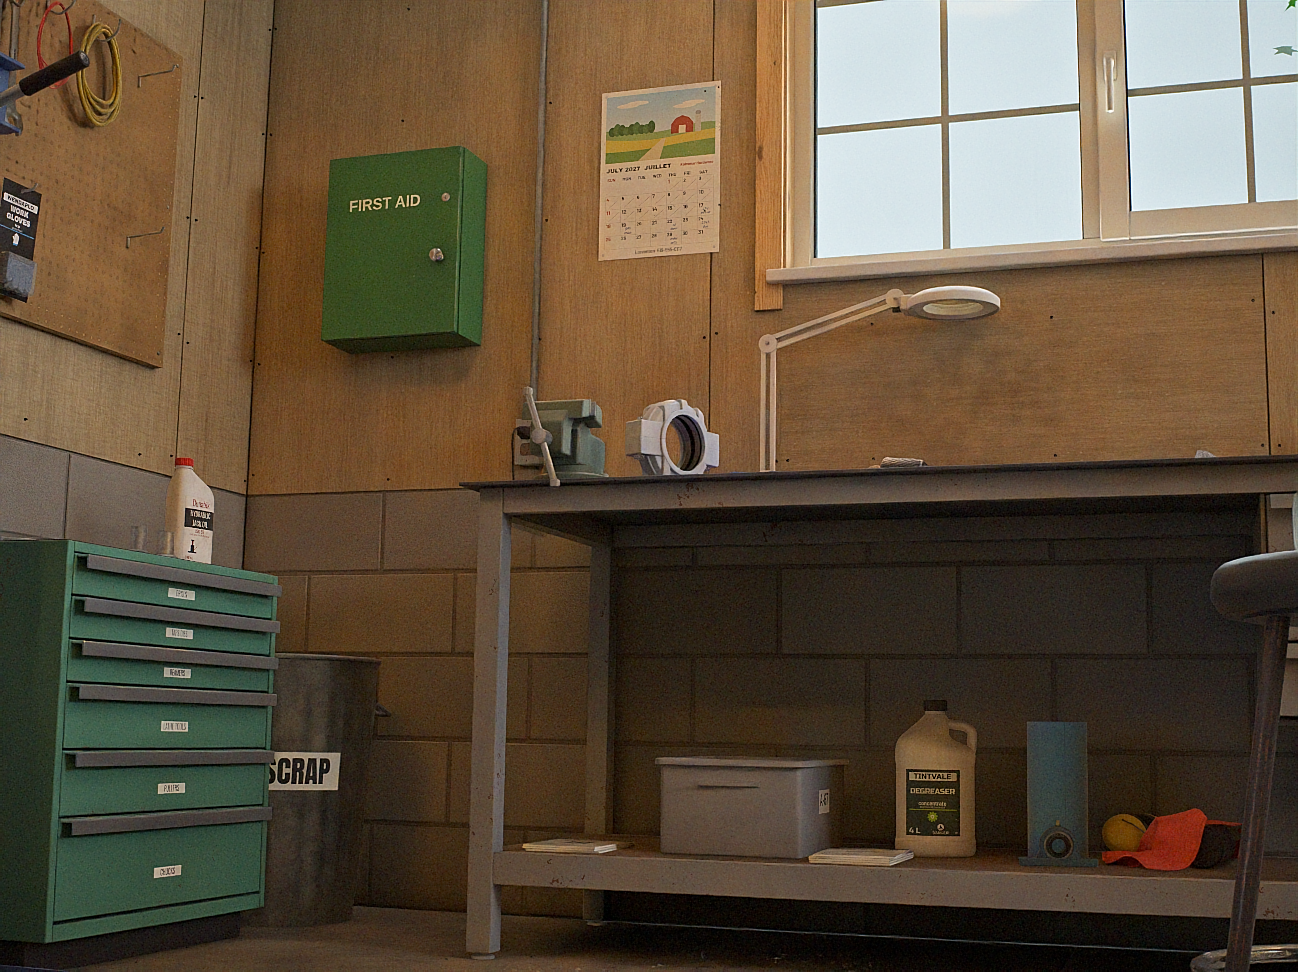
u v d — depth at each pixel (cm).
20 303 339.3
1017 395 363.4
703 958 318.5
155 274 383.9
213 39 413.1
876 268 373.9
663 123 399.3
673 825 317.2
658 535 377.2
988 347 366.9
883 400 372.9
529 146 410.2
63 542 282.9
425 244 398.6
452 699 396.6
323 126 430.4
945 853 316.5
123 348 371.8
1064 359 361.2
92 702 287.5
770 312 384.3
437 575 402.3
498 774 316.9
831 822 333.6
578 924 370.1
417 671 400.5
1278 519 276.9
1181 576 347.1
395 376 413.4
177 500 342.4
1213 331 351.8
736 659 375.6
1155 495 283.9
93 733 287.5
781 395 380.7
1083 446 357.3
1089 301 361.1
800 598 372.7
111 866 290.9
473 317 403.0
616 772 381.0
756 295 384.6
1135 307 357.8
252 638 336.4
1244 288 350.9
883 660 364.9
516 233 408.1
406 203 401.8
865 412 373.8
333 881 361.8
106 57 368.1
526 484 318.9
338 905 363.7
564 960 312.4
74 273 356.1
